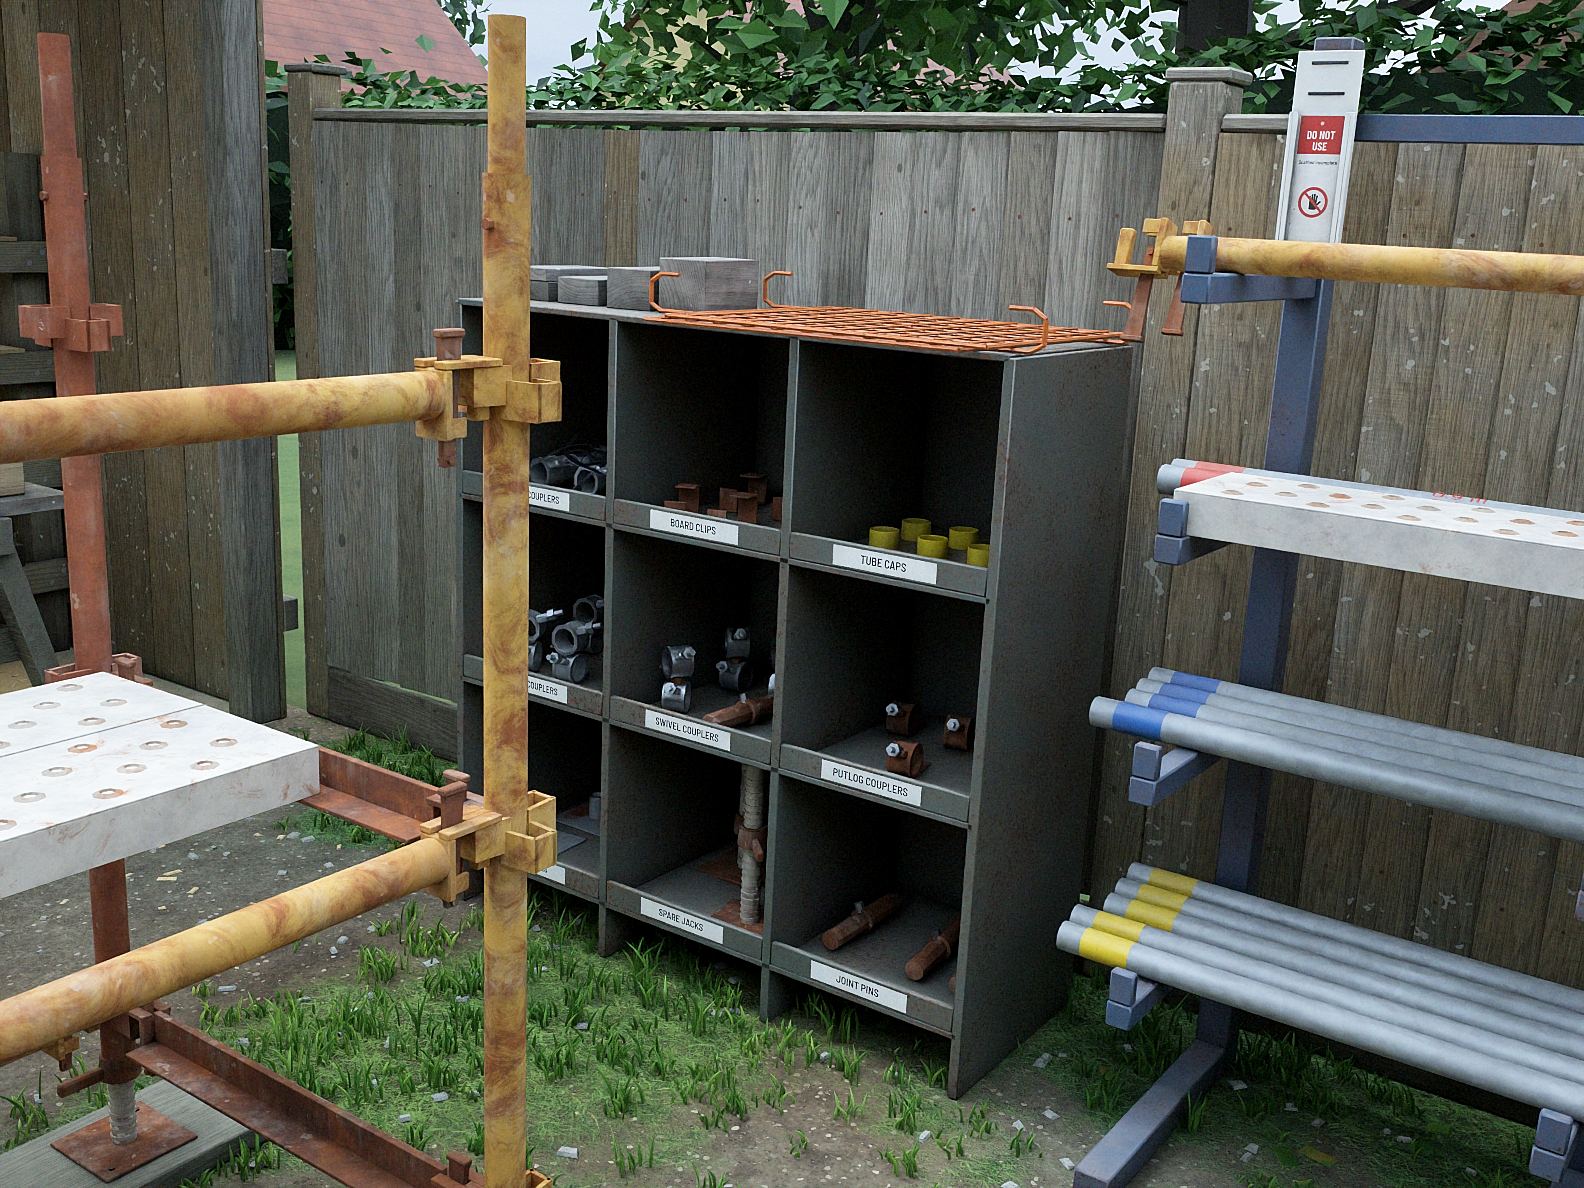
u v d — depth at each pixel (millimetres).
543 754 3450
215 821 1783
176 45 4154
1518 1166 2557
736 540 2732
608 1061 2722
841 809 2968
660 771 3146
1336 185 2410
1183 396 2802
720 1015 2905
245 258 4045
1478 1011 2299
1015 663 2550
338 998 2906
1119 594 2953
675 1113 2591
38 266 4600
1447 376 2542
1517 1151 2591
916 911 3102
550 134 3564
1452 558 1999
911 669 3091
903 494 2949
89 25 4361
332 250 4064
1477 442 2538
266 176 4055
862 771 2660
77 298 2056
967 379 2908
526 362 1619
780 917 2857
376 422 1485
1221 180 2698
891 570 2556
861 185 3119
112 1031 2306
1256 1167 2519
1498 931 2648
